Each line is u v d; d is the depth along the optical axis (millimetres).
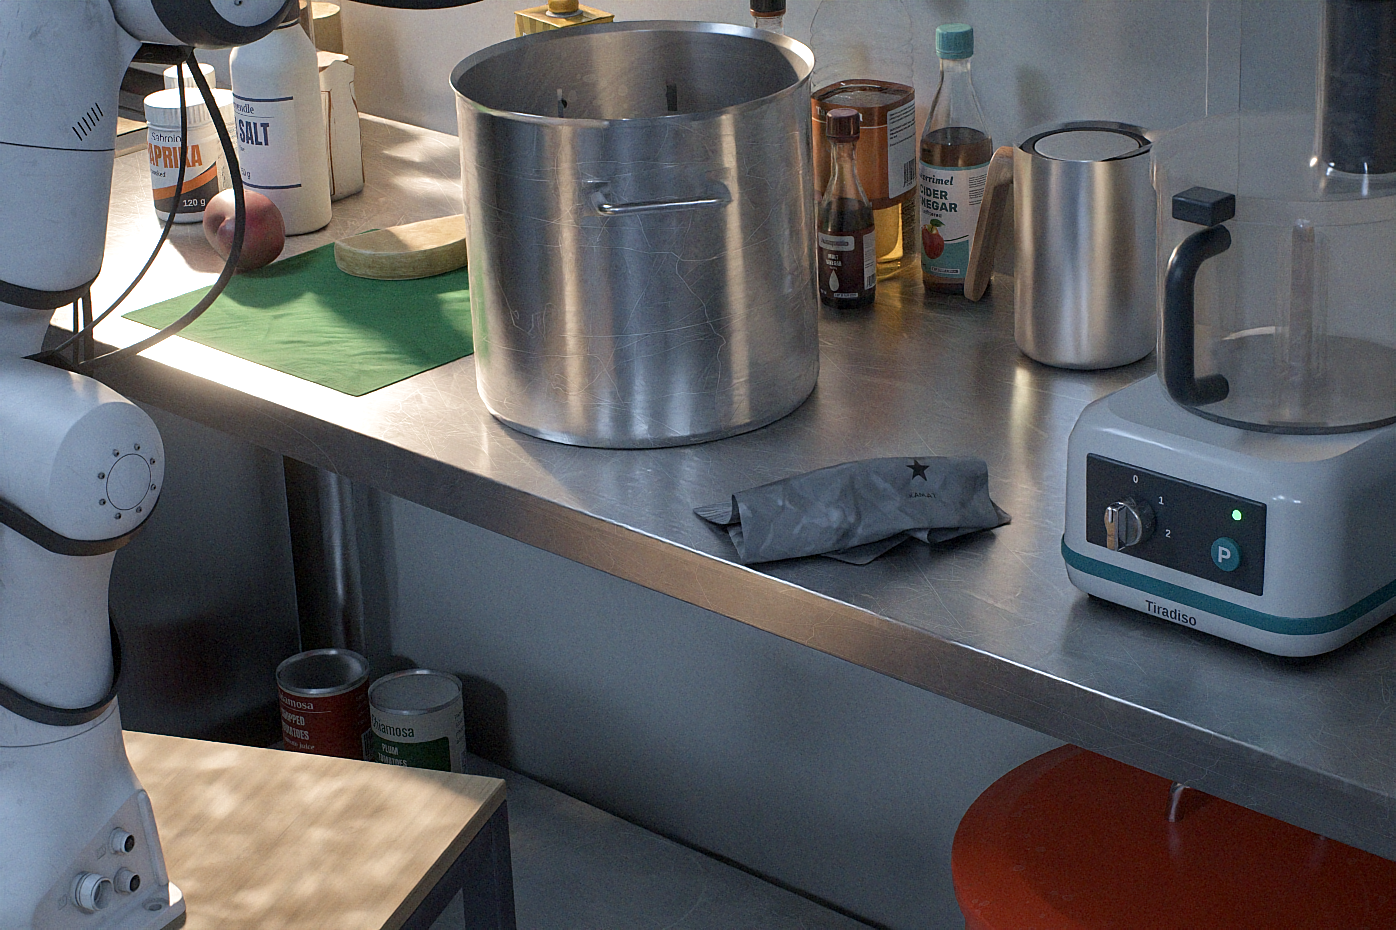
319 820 2258
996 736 2968
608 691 3350
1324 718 1980
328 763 2338
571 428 2436
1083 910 2234
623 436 2427
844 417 2477
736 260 2395
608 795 3405
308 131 2921
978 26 2719
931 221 2703
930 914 3107
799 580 2203
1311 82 2499
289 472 3633
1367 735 1957
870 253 2689
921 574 2203
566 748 3431
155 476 1994
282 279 2836
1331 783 1916
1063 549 2138
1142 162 2488
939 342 2621
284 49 2888
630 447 2434
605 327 2395
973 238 2701
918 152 2811
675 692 3274
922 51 2772
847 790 3136
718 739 3249
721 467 2395
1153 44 2595
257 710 3553
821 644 2195
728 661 3201
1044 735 2924
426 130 3250
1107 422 2090
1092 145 2526
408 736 3333
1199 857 2280
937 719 3016
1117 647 2085
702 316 2398
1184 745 1990
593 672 3358
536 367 2433
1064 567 2204
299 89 2902
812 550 2227
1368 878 2248
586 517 2329
